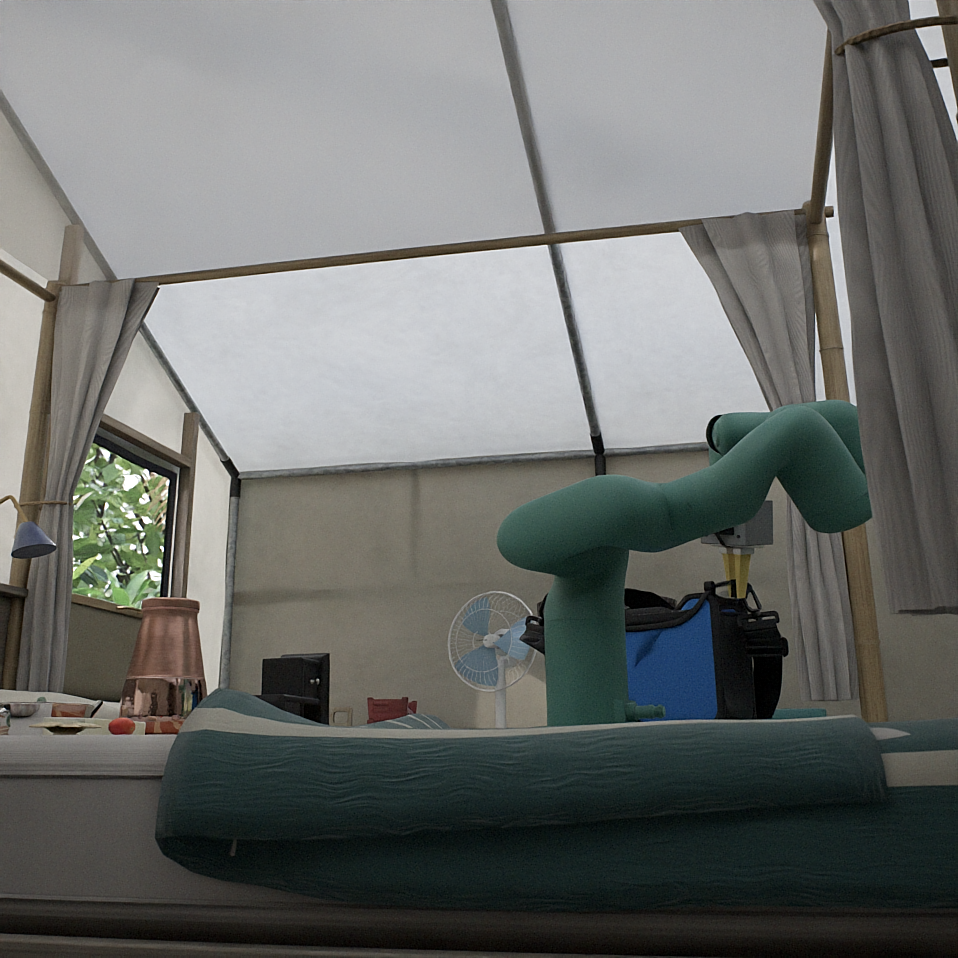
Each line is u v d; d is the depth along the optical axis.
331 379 3.928
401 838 0.938
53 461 2.947
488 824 0.920
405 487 4.250
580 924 0.907
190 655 1.613
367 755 0.971
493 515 4.133
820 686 2.356
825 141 2.310
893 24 1.012
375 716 1.968
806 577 2.432
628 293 3.500
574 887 0.905
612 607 1.332
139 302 3.045
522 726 3.875
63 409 2.969
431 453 4.232
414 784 0.944
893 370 0.918
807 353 2.585
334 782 0.956
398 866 0.932
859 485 1.236
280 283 3.571
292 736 1.002
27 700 2.147
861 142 0.994
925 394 0.915
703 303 3.504
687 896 0.884
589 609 1.321
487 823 0.921
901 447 0.915
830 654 2.364
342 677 4.069
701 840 0.895
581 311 3.584
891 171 0.984
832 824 0.875
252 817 0.955
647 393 3.871
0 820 1.042
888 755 0.894
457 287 3.537
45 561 2.845
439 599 4.078
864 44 1.037
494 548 4.097
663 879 0.892
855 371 0.971
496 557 4.085
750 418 1.584
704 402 3.883
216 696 1.071
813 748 0.904
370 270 3.497
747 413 1.597
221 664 4.134
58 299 3.107
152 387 3.855
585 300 3.544
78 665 3.119
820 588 2.406
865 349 0.948
